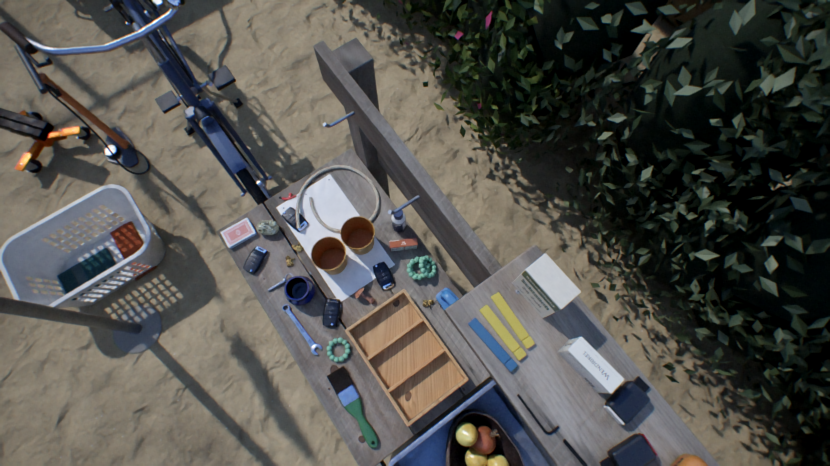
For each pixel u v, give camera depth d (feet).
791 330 5.220
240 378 6.823
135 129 8.096
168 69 4.953
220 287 7.247
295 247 4.500
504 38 5.715
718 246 5.182
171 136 8.047
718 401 6.353
